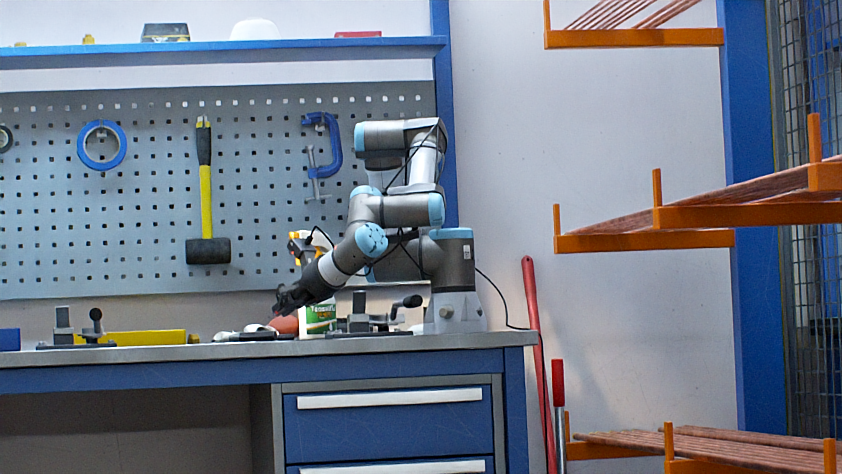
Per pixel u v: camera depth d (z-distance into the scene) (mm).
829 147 4458
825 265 4809
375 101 4679
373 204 3872
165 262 4586
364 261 3829
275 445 3922
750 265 4579
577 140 4801
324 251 4297
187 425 4627
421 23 4761
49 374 3862
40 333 4588
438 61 4695
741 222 3709
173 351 3868
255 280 4615
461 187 4753
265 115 4639
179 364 3901
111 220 4573
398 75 4745
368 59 4683
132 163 4587
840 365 4436
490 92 4776
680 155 4837
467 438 3979
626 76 4828
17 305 4584
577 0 4820
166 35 4485
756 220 3713
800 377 4852
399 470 3921
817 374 4859
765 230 4589
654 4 4849
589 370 4775
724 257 4840
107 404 4602
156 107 4603
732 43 4602
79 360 3840
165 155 4600
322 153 4654
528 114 4787
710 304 4828
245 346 3889
